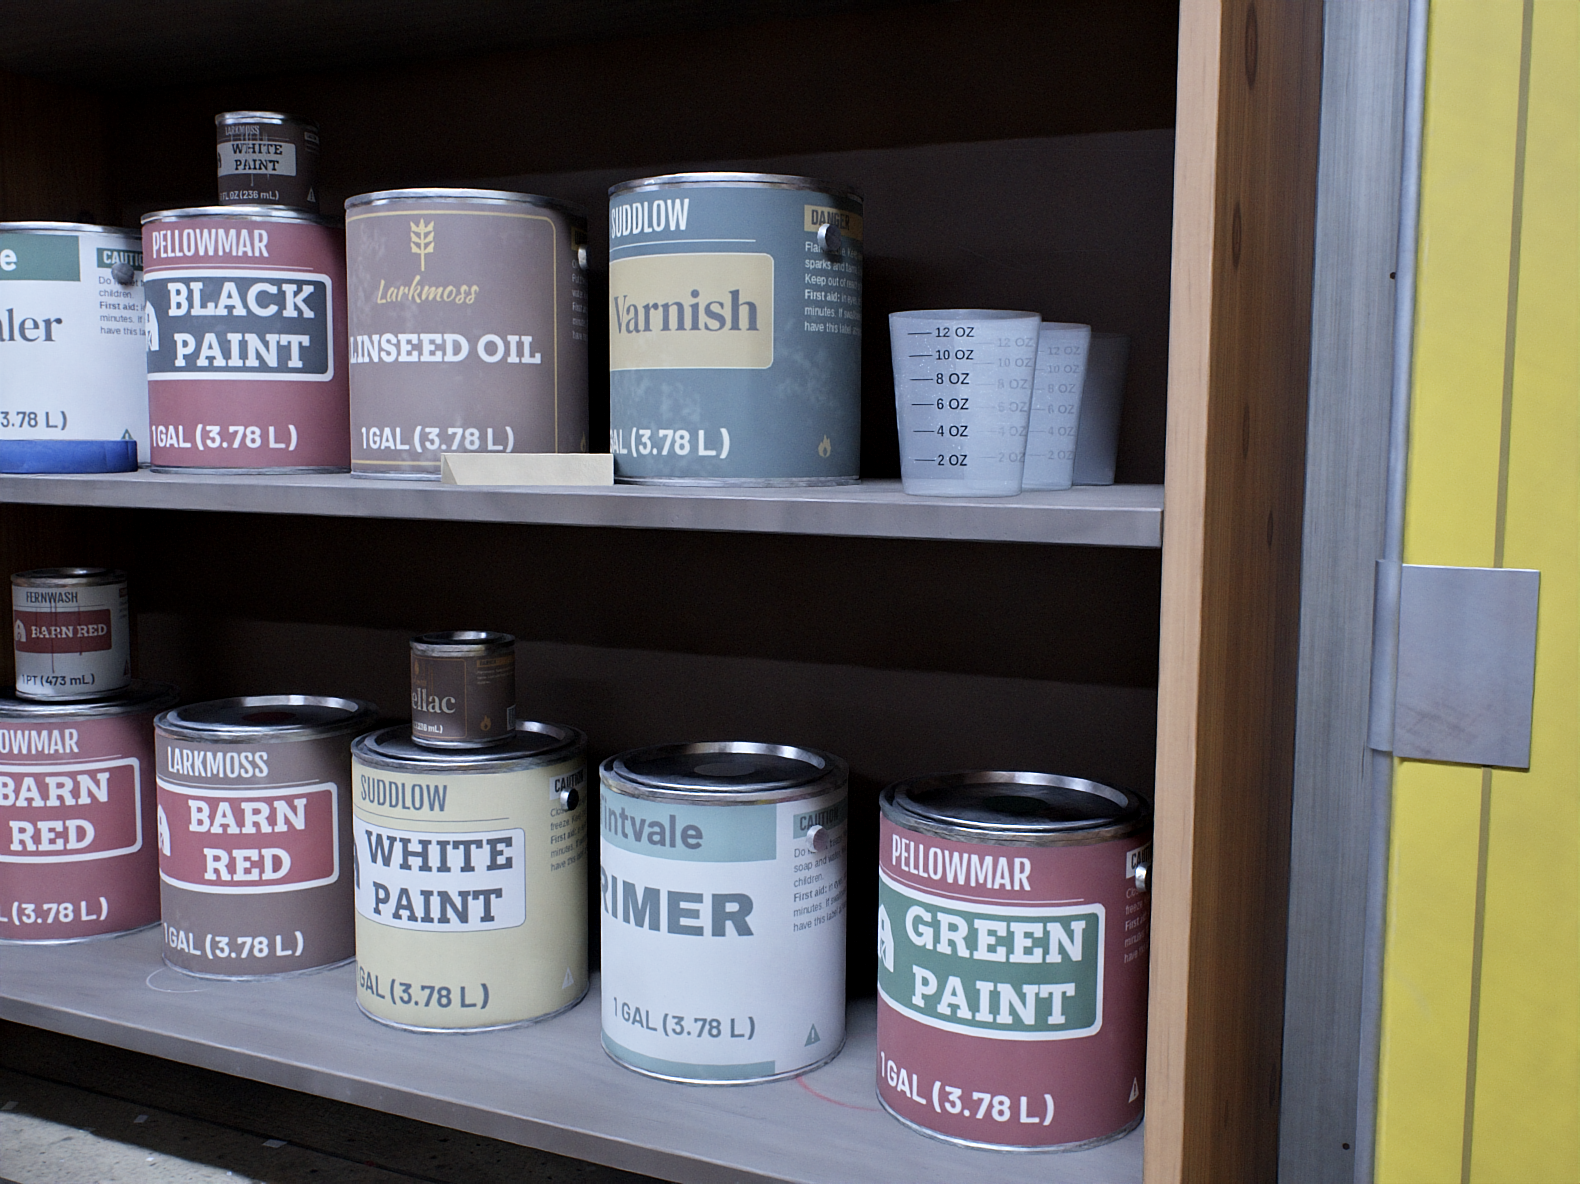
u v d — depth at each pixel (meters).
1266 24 0.831
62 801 1.246
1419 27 0.556
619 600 1.284
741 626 1.238
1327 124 1.044
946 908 0.908
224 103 1.417
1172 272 0.744
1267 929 1.003
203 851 1.170
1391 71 1.024
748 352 0.964
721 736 1.255
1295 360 0.988
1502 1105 0.566
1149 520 0.758
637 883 1.003
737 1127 0.941
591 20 1.179
